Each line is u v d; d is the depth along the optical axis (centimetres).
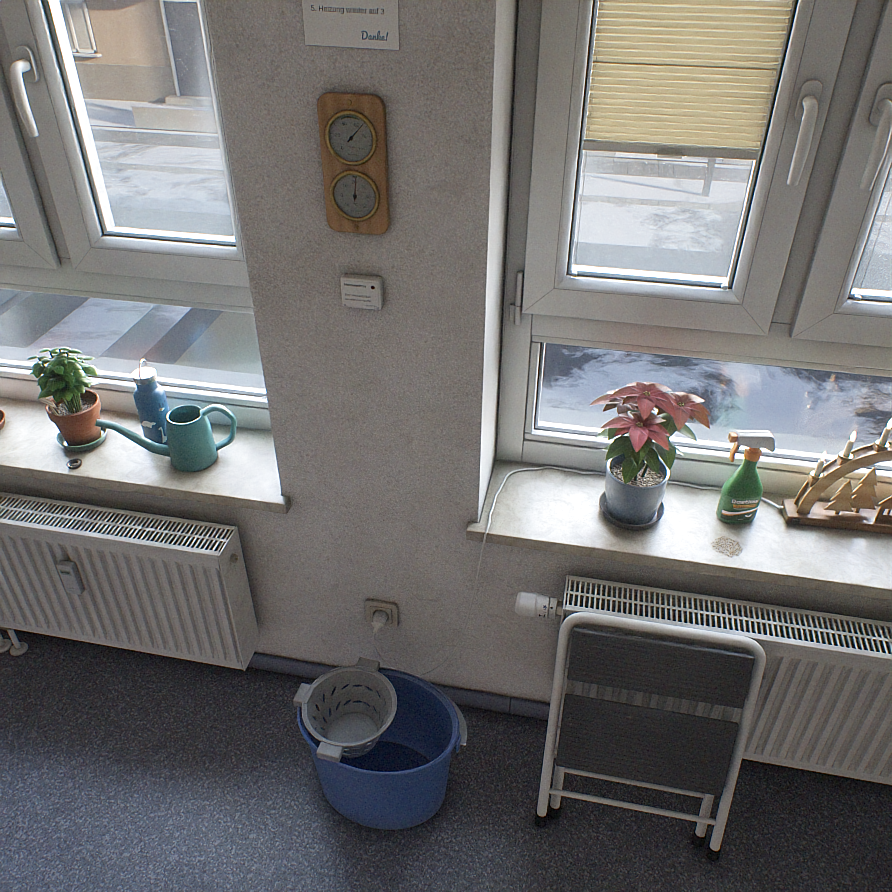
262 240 144.9
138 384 183.6
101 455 192.9
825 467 167.9
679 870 176.3
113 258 178.4
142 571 187.1
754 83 133.3
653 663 159.3
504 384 179.1
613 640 159.4
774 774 194.8
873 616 166.2
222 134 156.6
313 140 132.3
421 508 174.6
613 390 169.7
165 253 174.9
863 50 128.8
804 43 128.2
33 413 207.5
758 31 129.4
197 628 196.0
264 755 198.9
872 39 127.7
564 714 168.3
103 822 185.1
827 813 186.8
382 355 153.8
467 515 173.1
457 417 158.7
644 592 168.6
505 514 175.6
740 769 195.8
